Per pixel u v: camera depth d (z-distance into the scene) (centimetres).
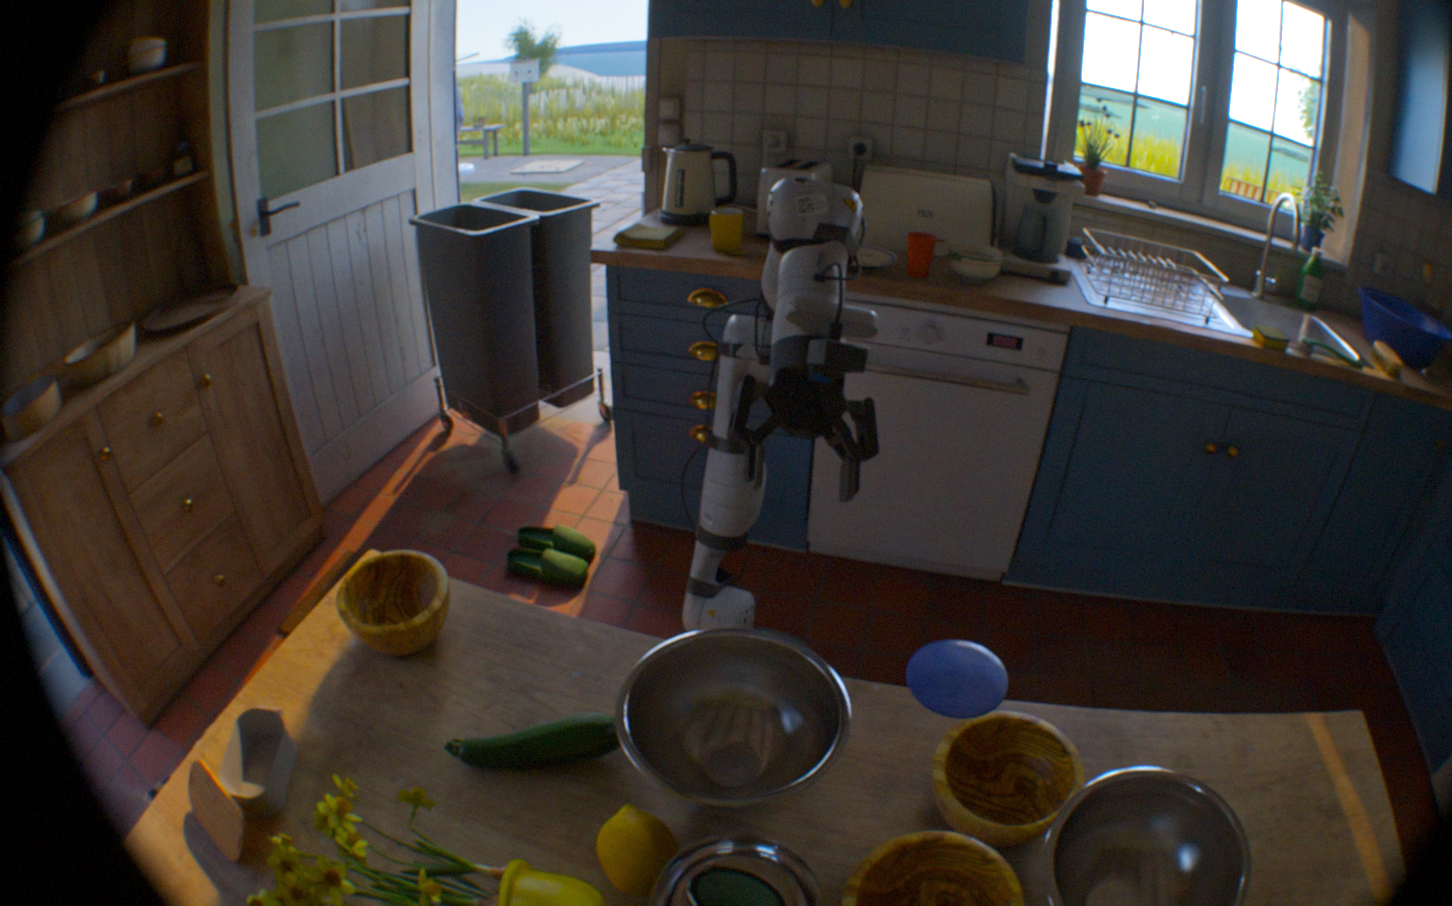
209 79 150.4
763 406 192.8
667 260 174.8
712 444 106.5
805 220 75.8
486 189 698.5
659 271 181.0
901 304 169.4
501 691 75.3
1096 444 174.9
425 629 75.2
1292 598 186.0
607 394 303.6
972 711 61.7
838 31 165.8
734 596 110.3
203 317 140.9
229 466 156.5
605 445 267.9
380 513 219.7
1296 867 49.3
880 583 208.0
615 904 53.3
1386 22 136.4
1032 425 174.9
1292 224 193.9
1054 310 157.7
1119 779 56.0
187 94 138.4
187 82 136.5
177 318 143.3
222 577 151.3
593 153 901.1
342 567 192.0
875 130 206.1
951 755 65.3
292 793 55.6
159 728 119.7
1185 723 71.9
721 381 104.5
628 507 234.9
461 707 72.2
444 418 268.0
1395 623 161.3
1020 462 180.3
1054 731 65.1
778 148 211.5
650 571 207.9
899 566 214.7
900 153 207.7
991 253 170.6
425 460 250.5
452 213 243.5
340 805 44.3
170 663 129.6
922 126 202.2
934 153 205.1
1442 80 117.0
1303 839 52.4
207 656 147.7
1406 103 141.1
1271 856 51.8
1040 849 59.1
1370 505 159.0
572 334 257.0
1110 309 159.0
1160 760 67.5
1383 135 155.9
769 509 206.8
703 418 198.0
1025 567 203.8
